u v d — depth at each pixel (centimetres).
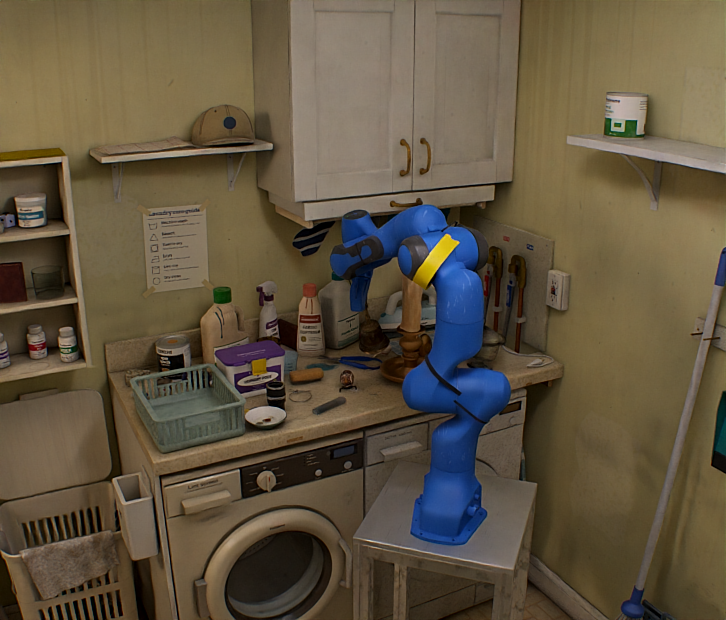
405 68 232.4
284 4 213.1
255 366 227.7
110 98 225.0
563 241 247.1
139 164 235.0
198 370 251.1
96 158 216.5
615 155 220.9
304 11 212.4
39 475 243.1
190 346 259.1
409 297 234.6
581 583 264.5
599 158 226.8
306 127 223.3
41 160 204.5
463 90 244.4
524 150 256.8
